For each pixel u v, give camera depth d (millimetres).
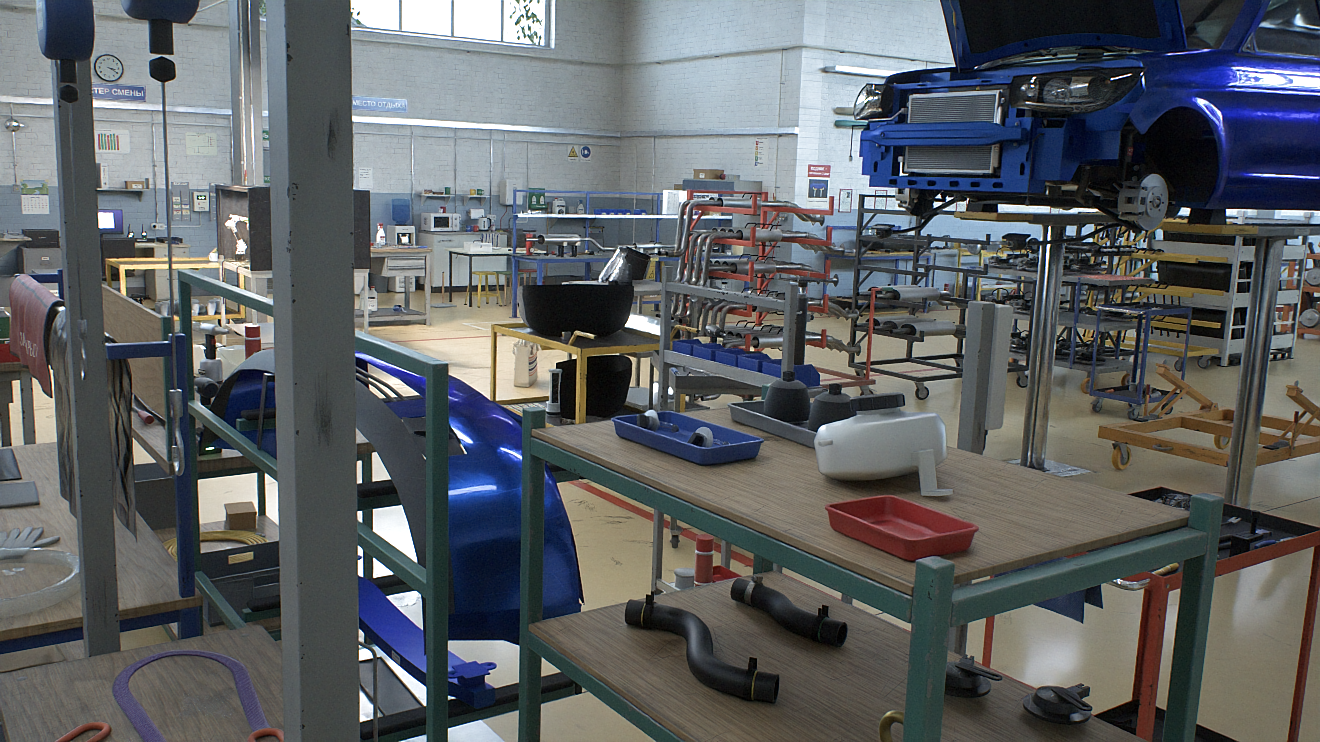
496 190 17831
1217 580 5446
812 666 1805
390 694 3538
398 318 13243
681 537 5831
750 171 16276
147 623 2496
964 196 6204
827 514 1451
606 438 1830
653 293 8115
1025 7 5960
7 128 13934
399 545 5565
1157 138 5673
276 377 1088
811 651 1863
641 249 15069
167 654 2260
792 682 1745
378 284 16648
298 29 997
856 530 1340
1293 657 4564
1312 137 5835
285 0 988
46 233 13965
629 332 7846
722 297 3814
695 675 1728
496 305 15637
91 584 2280
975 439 3634
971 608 1216
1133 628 4813
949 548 1300
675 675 1757
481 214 17604
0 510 3113
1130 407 9206
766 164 15974
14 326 3576
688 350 4039
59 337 2766
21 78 13972
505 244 17424
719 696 1690
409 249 13158
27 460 3633
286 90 1002
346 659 1119
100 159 14609
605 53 18538
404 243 13735
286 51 995
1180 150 5629
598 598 4955
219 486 6477
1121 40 5634
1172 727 1533
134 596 2532
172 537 4792
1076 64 5908
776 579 2193
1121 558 1365
